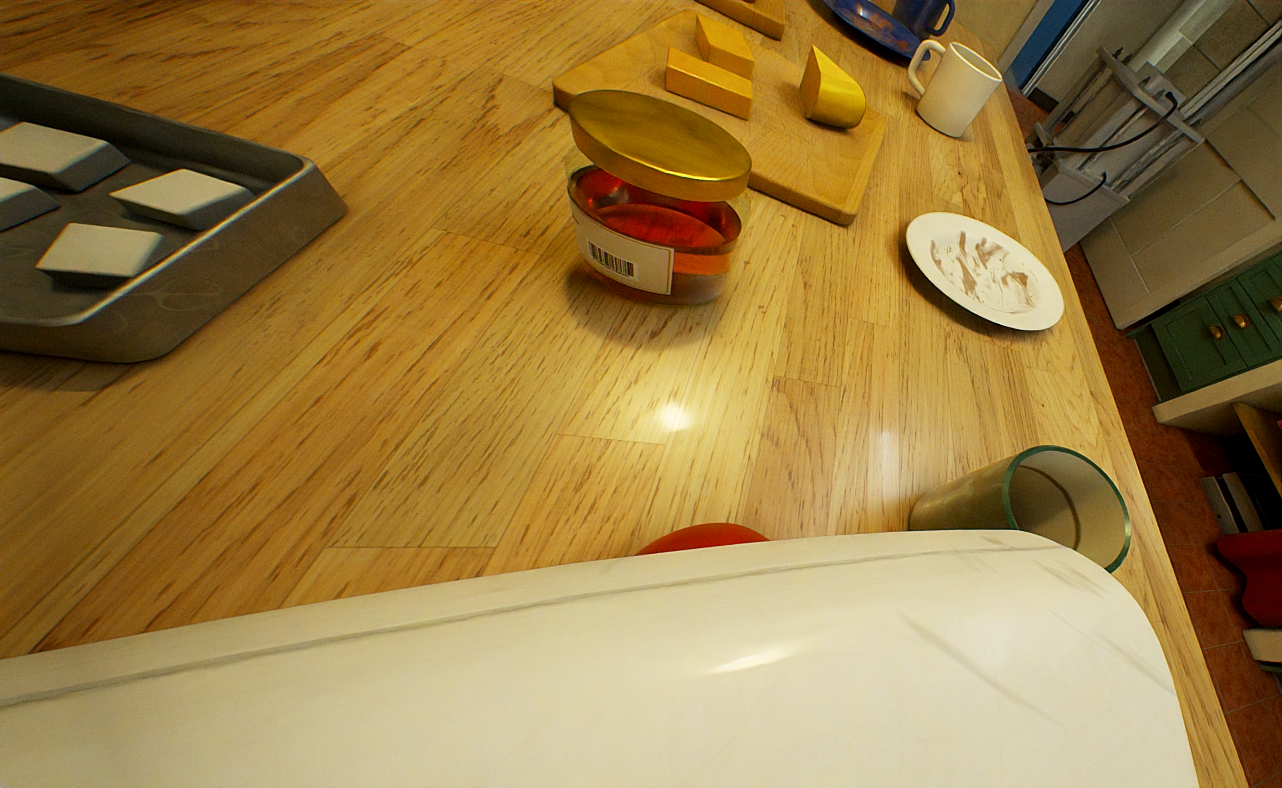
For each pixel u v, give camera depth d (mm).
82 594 119
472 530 163
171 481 136
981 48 983
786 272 314
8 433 126
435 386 180
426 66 257
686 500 204
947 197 505
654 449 209
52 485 125
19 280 139
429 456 168
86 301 144
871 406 288
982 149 645
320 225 185
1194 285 1949
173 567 128
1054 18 3767
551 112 285
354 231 195
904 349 333
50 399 133
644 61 334
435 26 276
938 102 562
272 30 224
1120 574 320
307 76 221
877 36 665
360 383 169
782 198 350
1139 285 2199
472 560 159
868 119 472
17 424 128
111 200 159
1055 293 472
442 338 190
